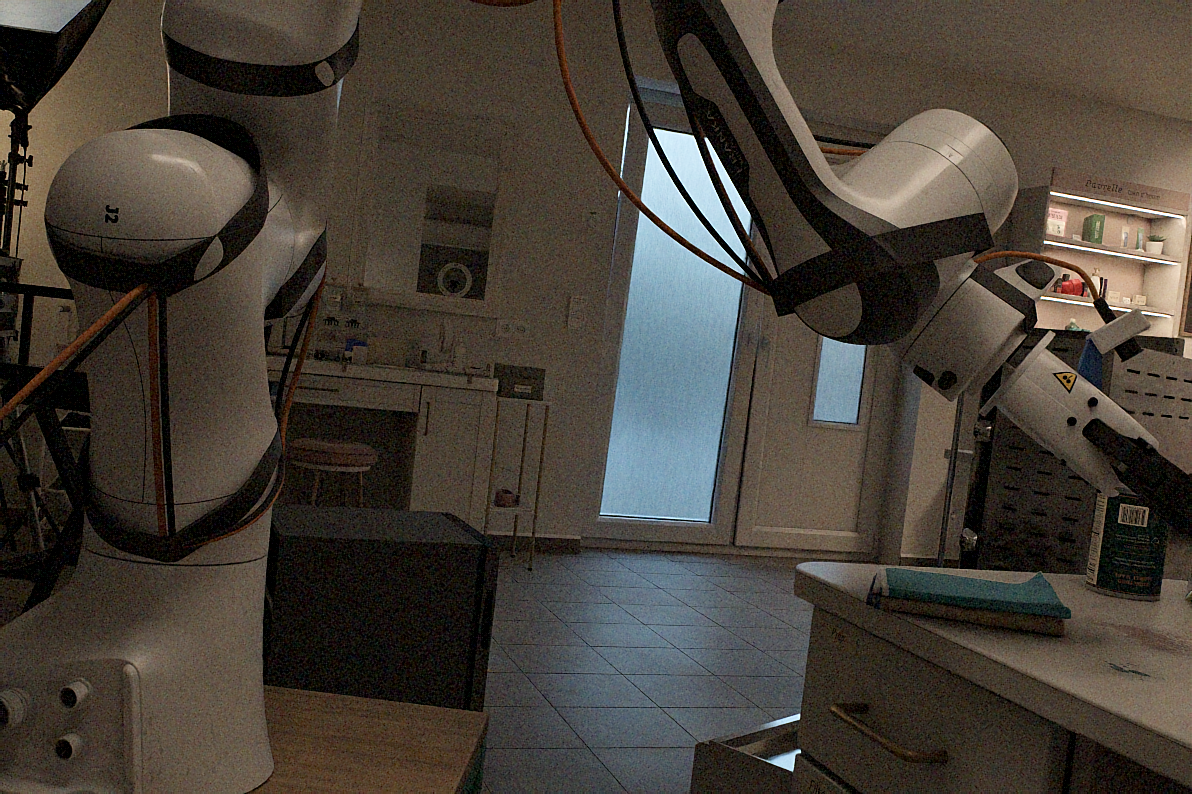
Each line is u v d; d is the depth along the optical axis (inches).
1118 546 43.09
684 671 139.27
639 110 26.57
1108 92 231.33
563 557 205.25
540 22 199.99
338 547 92.62
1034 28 196.46
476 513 181.42
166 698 26.59
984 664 31.74
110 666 26.32
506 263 201.59
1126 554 42.94
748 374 223.80
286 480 192.71
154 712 26.39
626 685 130.74
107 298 24.20
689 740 114.23
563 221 204.23
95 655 26.48
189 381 26.02
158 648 26.63
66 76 177.18
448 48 195.34
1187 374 81.02
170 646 26.77
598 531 218.55
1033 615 35.02
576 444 208.42
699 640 155.52
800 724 41.95
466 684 97.46
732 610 176.73
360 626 93.81
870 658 38.13
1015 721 31.35
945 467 233.90
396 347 182.81
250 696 28.51
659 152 27.01
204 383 26.19
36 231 177.63
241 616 28.03
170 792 26.62
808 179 27.36
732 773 87.59
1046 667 30.62
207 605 27.24
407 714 35.14
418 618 95.48
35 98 136.40
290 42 26.57
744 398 224.24
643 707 123.40
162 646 26.69
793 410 230.67
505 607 162.06
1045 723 30.28
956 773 33.48
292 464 192.80
